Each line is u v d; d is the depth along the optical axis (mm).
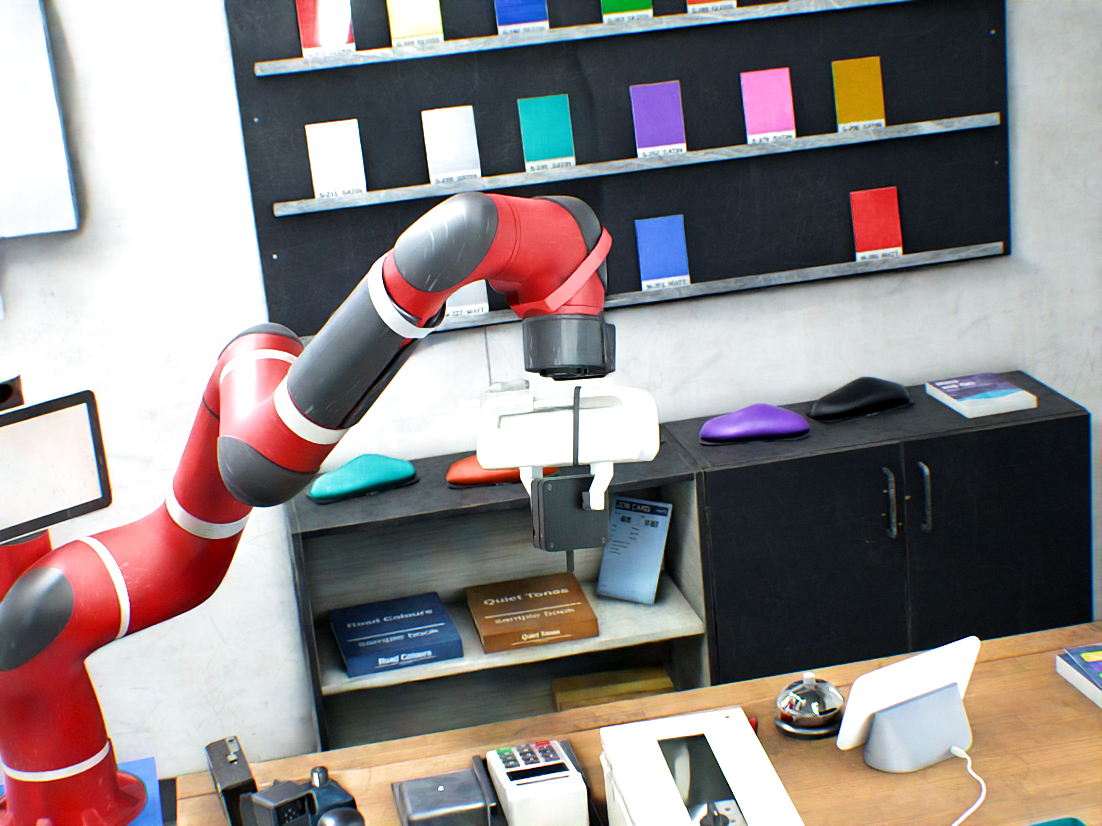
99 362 3845
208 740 4108
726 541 3827
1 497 2407
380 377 2008
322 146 3783
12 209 3620
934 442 3851
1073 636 2421
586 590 4108
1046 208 4127
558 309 1959
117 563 2412
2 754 2504
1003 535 3937
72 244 3773
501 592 4035
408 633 3874
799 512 3839
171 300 3838
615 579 4060
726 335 4073
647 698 2367
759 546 3843
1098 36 4043
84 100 3703
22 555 2428
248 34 3709
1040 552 3963
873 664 2398
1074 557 3981
